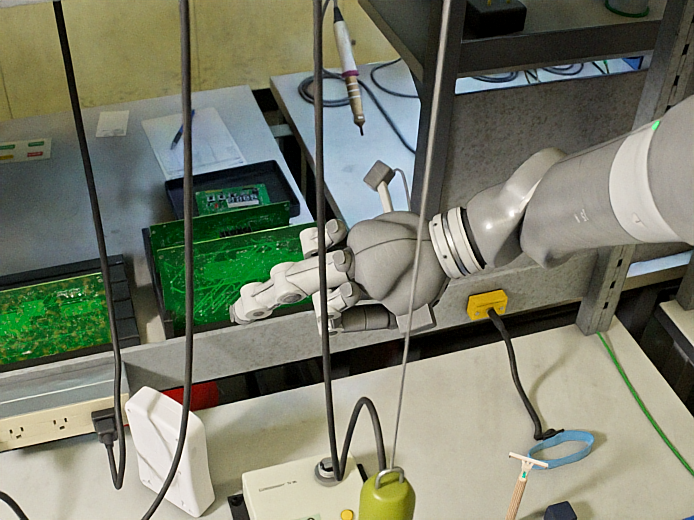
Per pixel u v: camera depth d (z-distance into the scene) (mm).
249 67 3150
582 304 1227
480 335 1419
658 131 454
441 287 748
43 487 1012
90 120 1627
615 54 1077
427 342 1337
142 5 2862
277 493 961
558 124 1092
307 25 3115
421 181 1072
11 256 1325
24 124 1612
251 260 1168
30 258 1323
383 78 1782
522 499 1025
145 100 1688
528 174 701
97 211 828
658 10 1153
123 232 1378
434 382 1162
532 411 1117
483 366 1186
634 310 1451
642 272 1347
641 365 1196
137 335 1190
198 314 1198
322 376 1350
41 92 2944
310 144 1586
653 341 2487
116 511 992
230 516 994
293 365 2273
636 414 1129
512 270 1128
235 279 1180
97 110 1655
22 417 937
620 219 525
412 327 744
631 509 1016
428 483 1039
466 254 729
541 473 1054
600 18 1123
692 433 1106
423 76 1006
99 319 1147
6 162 1514
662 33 944
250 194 1433
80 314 1131
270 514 940
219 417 1104
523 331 1450
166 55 3010
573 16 1123
